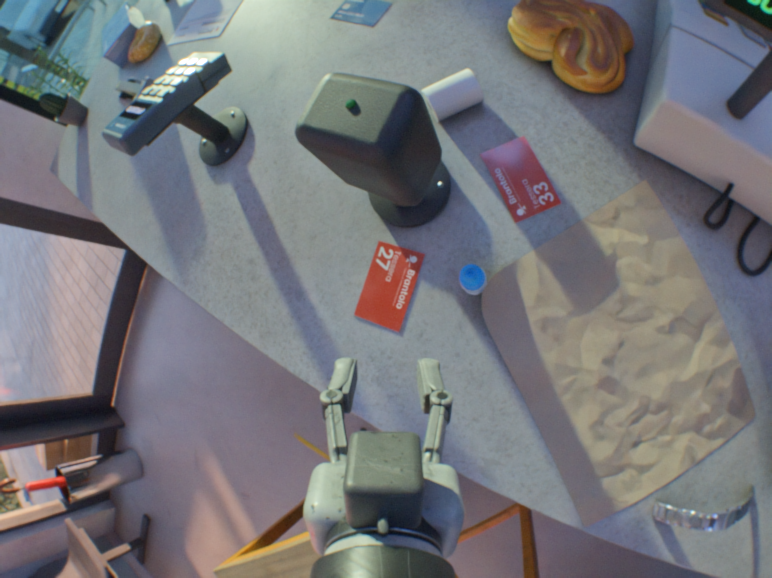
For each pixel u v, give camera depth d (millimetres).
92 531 1438
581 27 280
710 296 254
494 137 342
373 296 367
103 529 1531
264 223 424
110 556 1203
